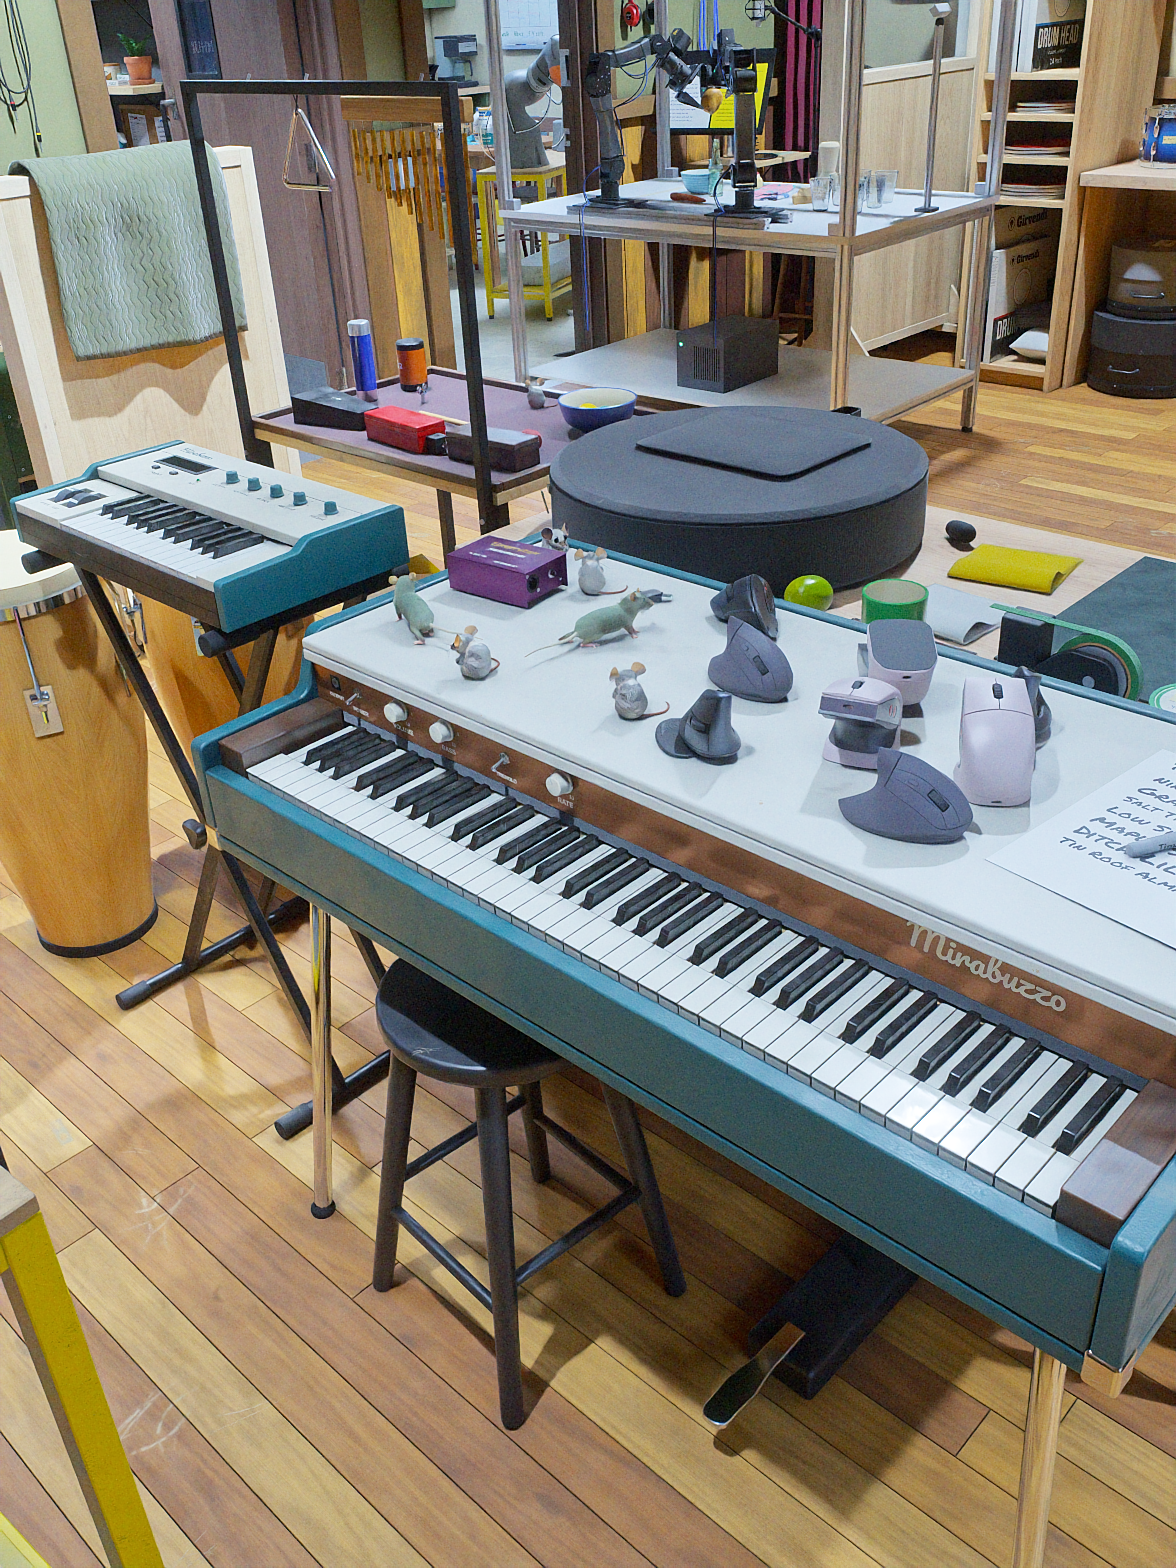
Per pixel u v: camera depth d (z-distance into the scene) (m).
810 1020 1.177
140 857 2.564
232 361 2.682
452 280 8.424
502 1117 1.550
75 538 1.938
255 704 1.935
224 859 2.153
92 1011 2.444
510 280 5.182
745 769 1.341
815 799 1.286
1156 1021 1.027
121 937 2.596
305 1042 2.343
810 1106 1.098
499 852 1.415
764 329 5.017
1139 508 4.388
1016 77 5.198
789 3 6.235
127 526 1.930
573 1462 1.654
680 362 5.021
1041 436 5.097
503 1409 1.686
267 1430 1.711
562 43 5.782
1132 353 5.386
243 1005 2.438
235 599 1.728
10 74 4.098
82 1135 2.176
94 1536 1.603
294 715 1.675
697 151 6.320
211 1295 1.894
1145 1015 1.031
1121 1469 1.612
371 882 1.450
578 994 1.261
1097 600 1.850
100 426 3.619
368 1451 1.679
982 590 1.908
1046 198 5.335
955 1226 1.031
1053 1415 1.153
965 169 5.916
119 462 2.134
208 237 2.574
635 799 1.347
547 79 6.698
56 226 3.325
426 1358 1.790
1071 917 1.109
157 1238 1.986
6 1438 1.720
